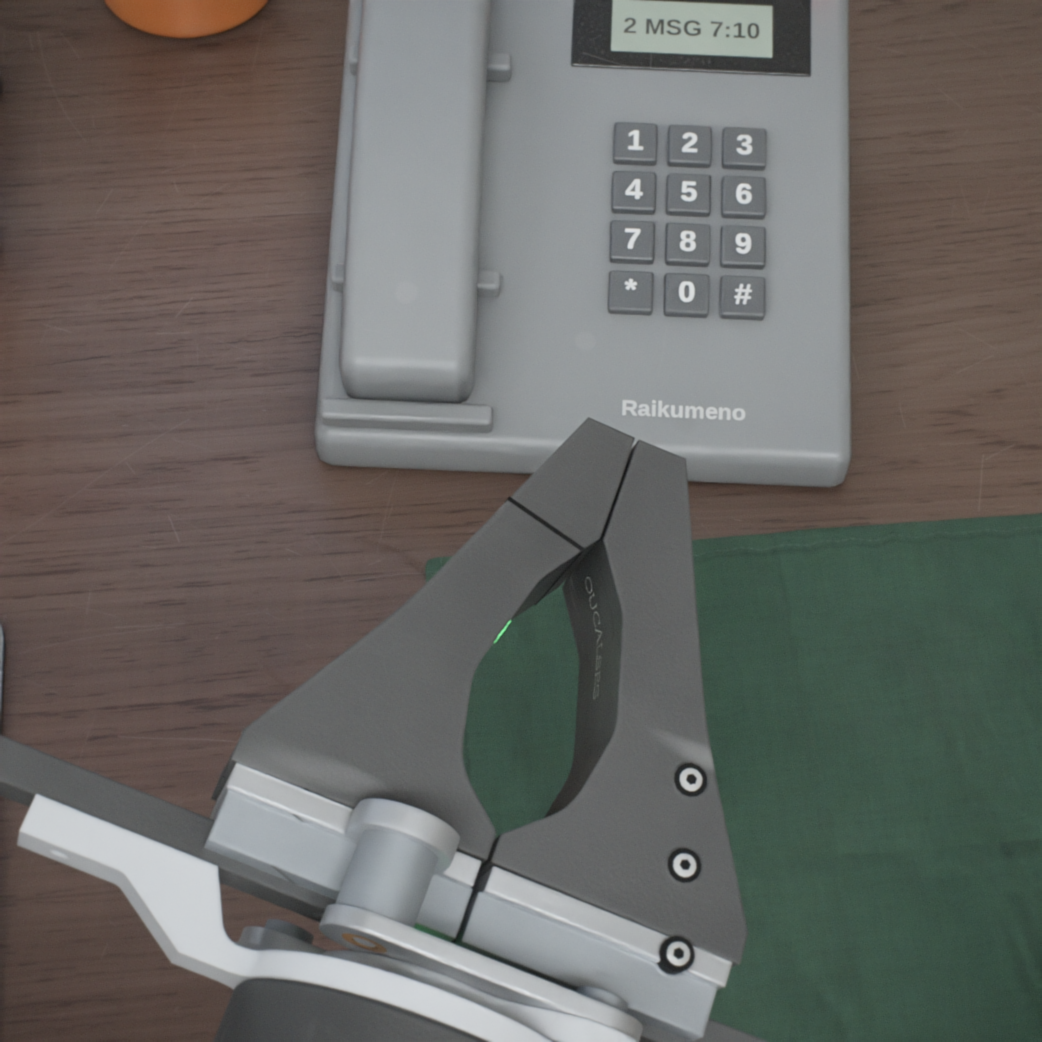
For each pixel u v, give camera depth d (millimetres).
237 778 314
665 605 341
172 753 685
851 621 717
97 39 872
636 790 328
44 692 697
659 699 335
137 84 858
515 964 317
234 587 721
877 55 876
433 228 721
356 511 740
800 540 735
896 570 729
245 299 794
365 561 729
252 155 836
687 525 348
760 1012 638
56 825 311
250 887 320
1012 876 665
